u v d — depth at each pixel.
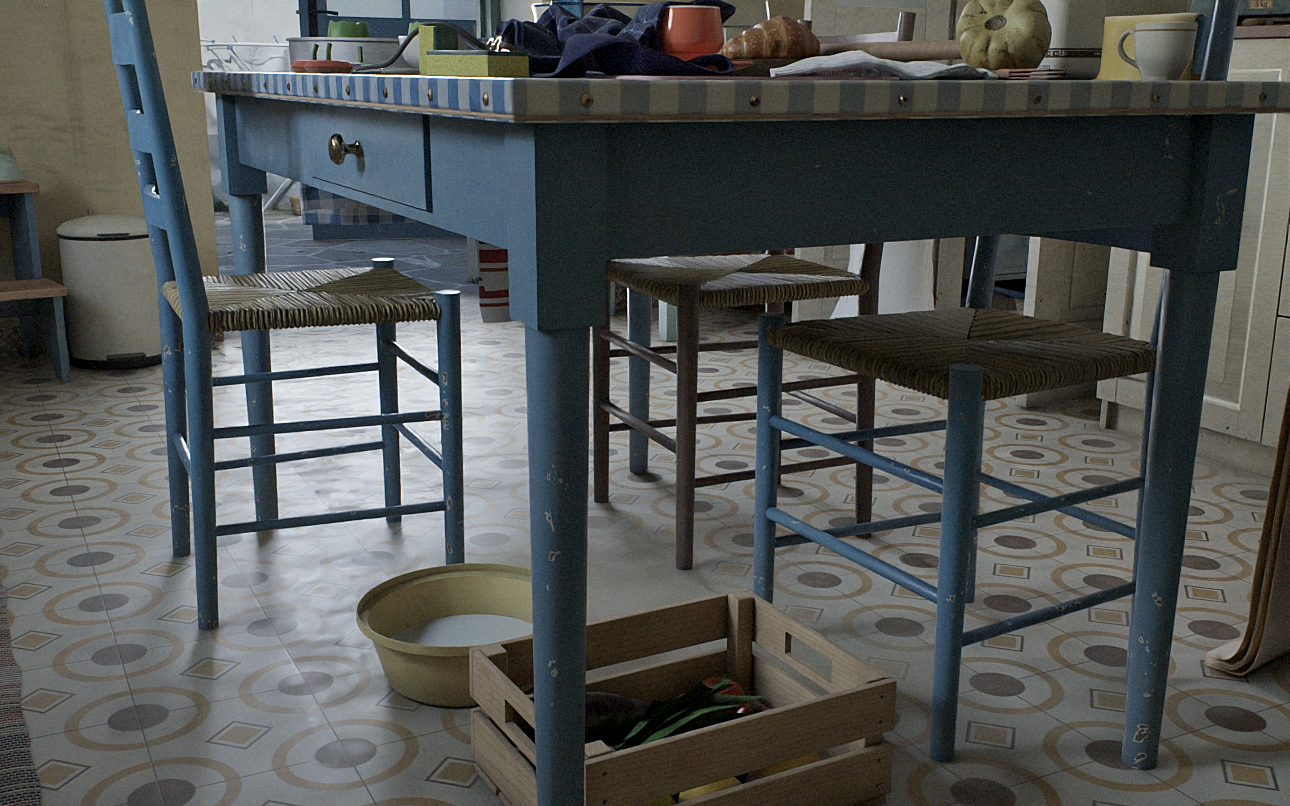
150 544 2.203
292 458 2.206
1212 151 1.322
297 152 1.757
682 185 1.076
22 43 3.484
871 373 1.546
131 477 2.564
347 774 1.485
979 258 1.852
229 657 1.780
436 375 1.972
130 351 3.484
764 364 1.735
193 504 1.825
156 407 3.099
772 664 1.592
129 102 1.964
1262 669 1.772
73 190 3.617
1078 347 1.599
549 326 1.028
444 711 1.630
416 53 1.810
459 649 1.575
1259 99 1.294
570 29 1.384
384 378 2.249
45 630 1.863
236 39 7.329
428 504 1.950
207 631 1.862
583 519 1.092
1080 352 1.566
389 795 1.442
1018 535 2.279
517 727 1.376
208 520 1.830
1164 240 1.381
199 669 1.744
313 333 4.000
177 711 1.630
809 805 1.365
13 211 3.487
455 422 1.925
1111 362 1.538
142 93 1.681
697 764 1.279
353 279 2.087
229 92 1.883
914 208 1.191
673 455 2.740
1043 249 3.051
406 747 1.544
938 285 4.200
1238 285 2.611
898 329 1.717
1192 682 1.732
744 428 2.958
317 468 2.630
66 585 2.026
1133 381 2.868
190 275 1.745
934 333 1.696
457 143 1.197
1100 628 1.898
